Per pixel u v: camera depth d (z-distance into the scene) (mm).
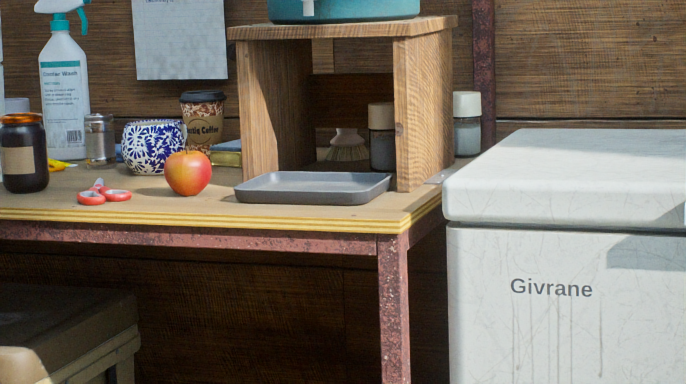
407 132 1611
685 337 1381
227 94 2167
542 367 1449
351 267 2149
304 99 1884
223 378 2287
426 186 1673
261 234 1527
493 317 1458
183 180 1640
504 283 1445
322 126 1905
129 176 1870
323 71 2095
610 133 1783
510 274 1440
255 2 2113
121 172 1914
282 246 1520
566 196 1393
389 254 1471
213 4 2106
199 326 2283
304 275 2185
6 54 2314
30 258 2389
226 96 2023
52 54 2032
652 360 1400
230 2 2130
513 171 1475
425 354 2133
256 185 1671
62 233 1632
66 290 2196
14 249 2398
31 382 1841
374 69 2061
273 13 1680
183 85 2194
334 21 1624
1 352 1830
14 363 1823
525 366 1456
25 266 2398
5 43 2310
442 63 1777
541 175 1438
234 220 1528
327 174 1698
